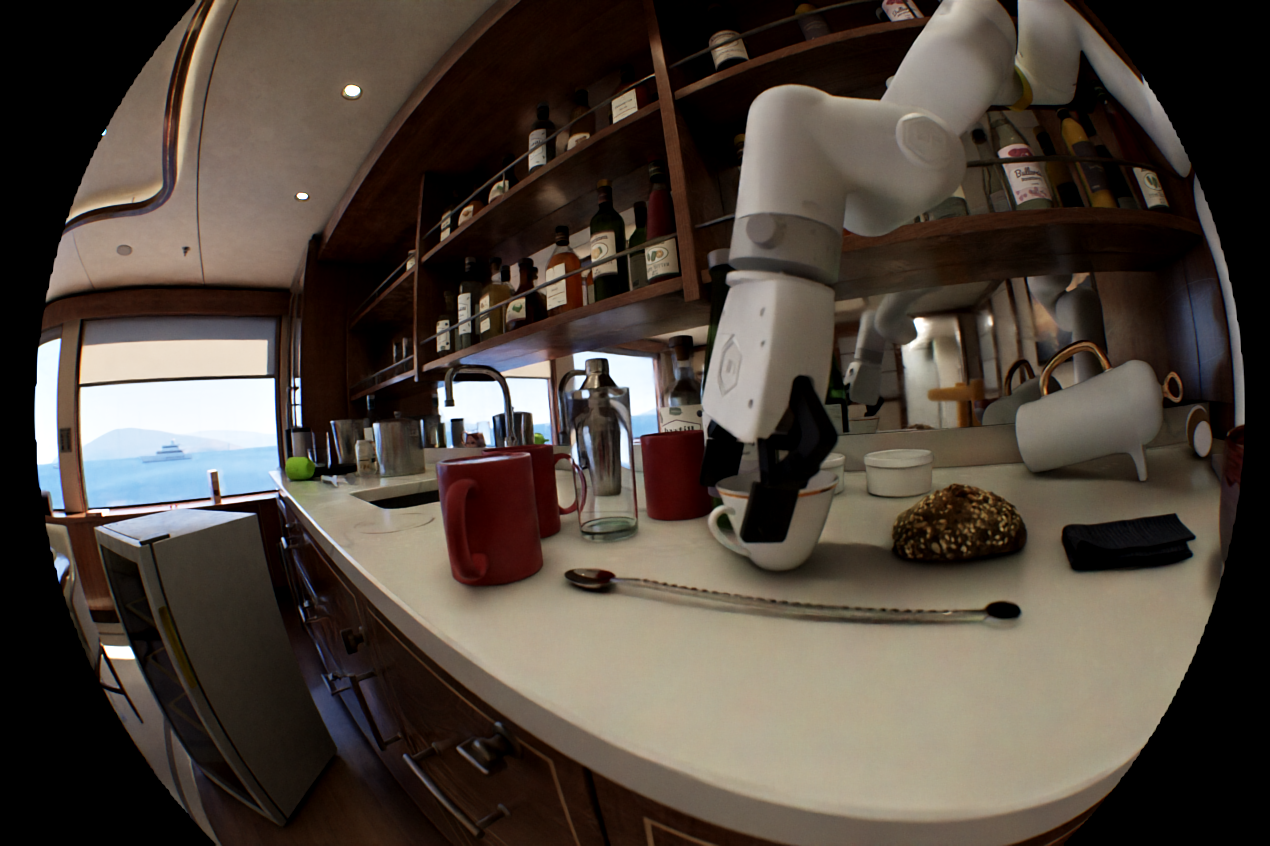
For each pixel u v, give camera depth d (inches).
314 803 20.09
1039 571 6.43
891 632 6.43
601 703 5.73
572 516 19.62
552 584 11.15
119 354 40.81
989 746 2.74
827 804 3.01
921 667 5.08
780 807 3.28
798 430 9.30
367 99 34.45
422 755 11.79
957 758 2.86
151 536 15.60
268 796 15.00
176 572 17.33
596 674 6.61
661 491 17.50
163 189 23.92
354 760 30.29
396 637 12.66
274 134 32.24
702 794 3.94
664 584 9.66
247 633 24.51
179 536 18.87
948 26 6.14
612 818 6.21
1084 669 2.82
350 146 42.18
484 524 11.08
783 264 9.10
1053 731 2.20
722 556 12.40
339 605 20.46
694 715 5.25
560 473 36.52
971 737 3.09
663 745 4.62
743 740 4.52
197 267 52.99
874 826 2.54
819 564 10.59
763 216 8.12
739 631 7.72
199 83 14.22
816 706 4.94
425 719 12.55
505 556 11.28
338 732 34.59
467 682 7.45
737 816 3.62
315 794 21.63
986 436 18.54
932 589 7.60
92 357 30.75
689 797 4.07
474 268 44.16
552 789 7.42
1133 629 2.56
